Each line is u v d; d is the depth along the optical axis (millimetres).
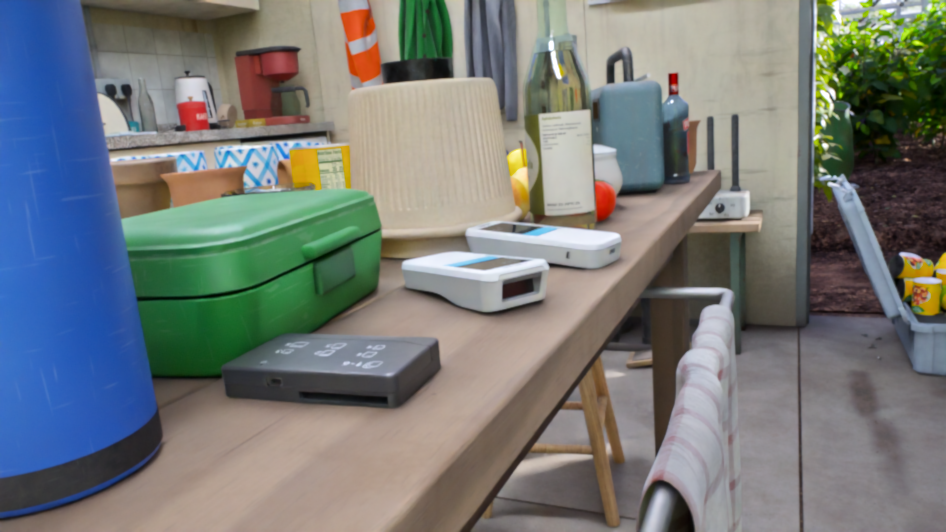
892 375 2104
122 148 2221
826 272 3337
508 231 568
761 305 2649
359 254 471
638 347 2487
